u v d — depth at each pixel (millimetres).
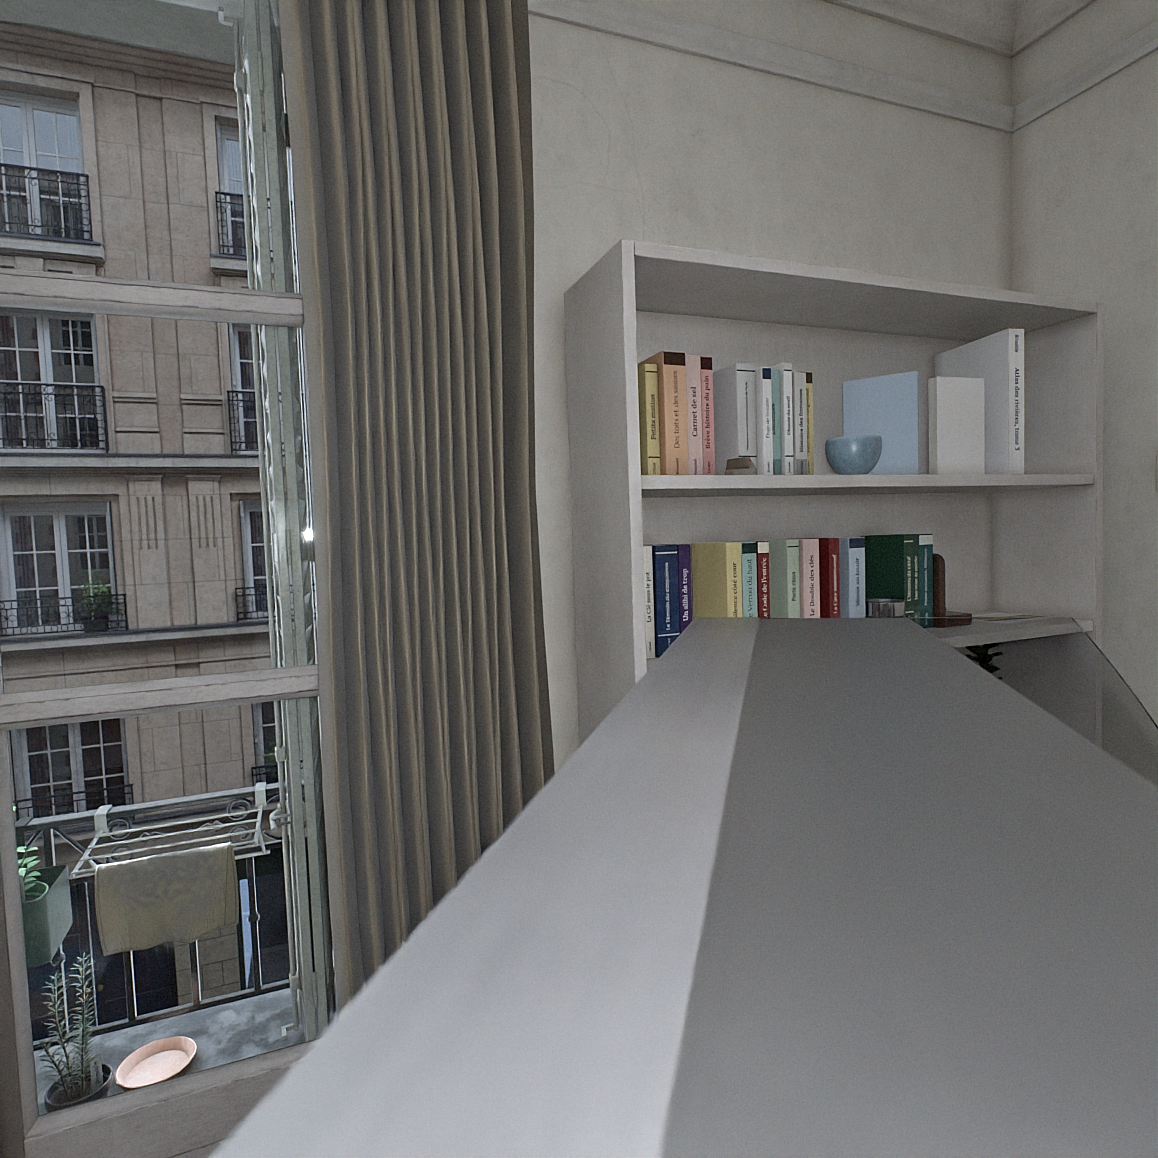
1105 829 255
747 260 1043
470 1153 130
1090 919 199
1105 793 289
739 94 1309
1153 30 1290
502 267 1045
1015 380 1290
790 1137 131
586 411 1113
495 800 1004
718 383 1195
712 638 738
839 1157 127
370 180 917
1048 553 1442
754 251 1335
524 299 998
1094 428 1346
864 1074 146
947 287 1189
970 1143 129
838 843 252
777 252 1354
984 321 1361
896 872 229
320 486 932
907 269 1474
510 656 1004
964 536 1527
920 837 254
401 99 956
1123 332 1382
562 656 1223
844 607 1278
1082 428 1366
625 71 1224
